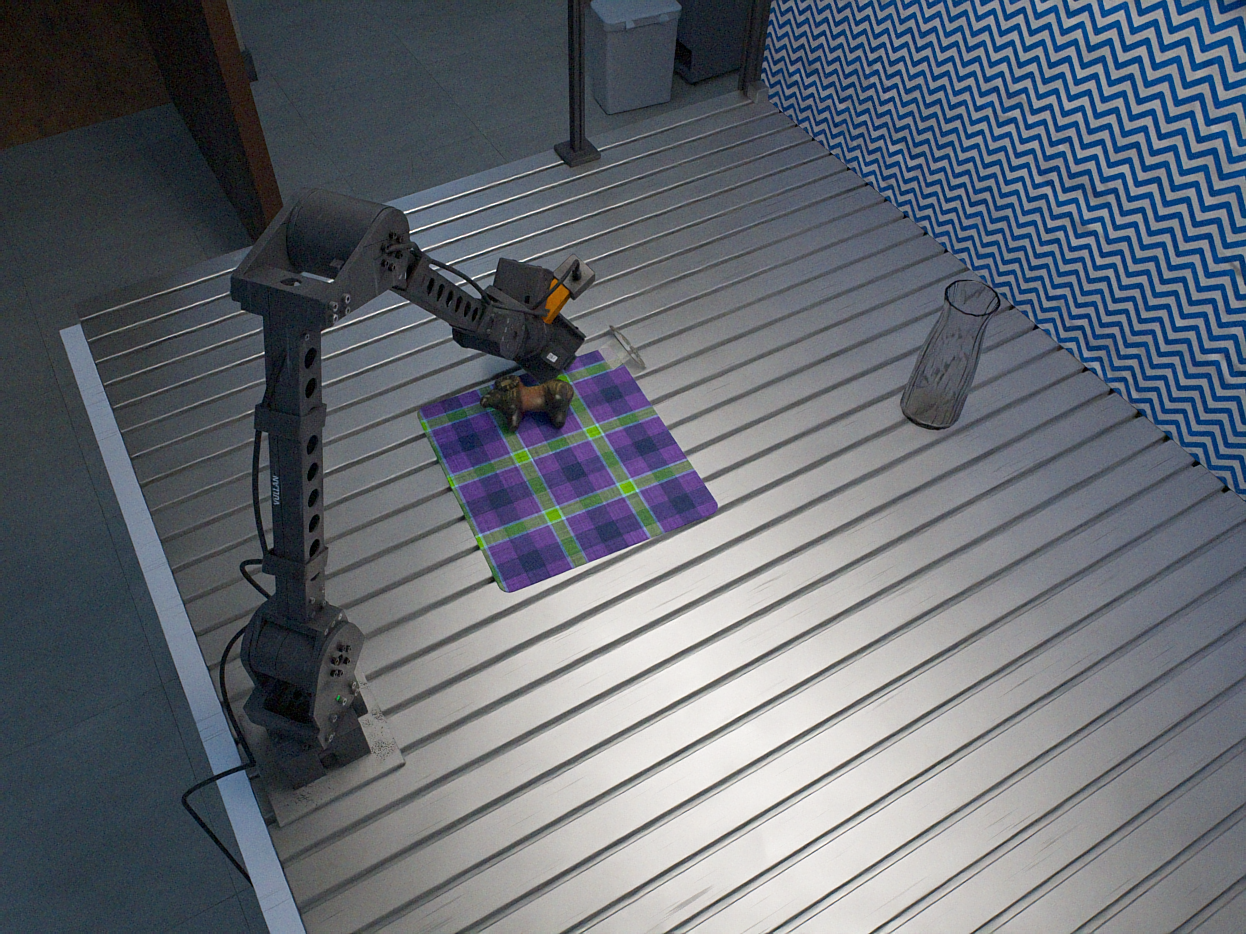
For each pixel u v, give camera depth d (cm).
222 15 203.4
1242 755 109.4
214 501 128.3
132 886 172.9
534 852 101.9
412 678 113.5
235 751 108.2
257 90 325.5
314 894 99.0
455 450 133.9
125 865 175.0
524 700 112.1
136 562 213.6
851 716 111.6
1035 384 143.4
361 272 80.2
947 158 153.7
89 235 279.5
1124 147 126.5
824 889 100.1
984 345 148.1
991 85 141.0
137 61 335.4
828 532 127.0
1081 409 142.2
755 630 118.1
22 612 205.6
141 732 190.2
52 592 208.6
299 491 86.2
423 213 164.9
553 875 100.5
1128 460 136.5
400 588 120.8
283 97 323.2
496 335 118.2
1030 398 143.3
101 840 177.6
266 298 77.8
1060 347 233.6
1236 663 116.3
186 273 154.9
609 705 111.9
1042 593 122.0
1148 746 111.2
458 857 101.4
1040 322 150.1
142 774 185.1
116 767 185.8
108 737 189.4
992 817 104.8
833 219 166.4
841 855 102.2
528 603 121.2
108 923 169.1
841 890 101.2
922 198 161.8
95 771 185.3
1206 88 114.4
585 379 142.3
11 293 264.5
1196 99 115.9
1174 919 98.7
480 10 359.5
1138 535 127.4
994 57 138.6
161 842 177.6
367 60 337.7
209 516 126.8
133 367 142.5
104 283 267.4
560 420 135.3
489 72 334.2
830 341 148.0
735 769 107.6
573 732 109.9
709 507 128.8
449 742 108.9
